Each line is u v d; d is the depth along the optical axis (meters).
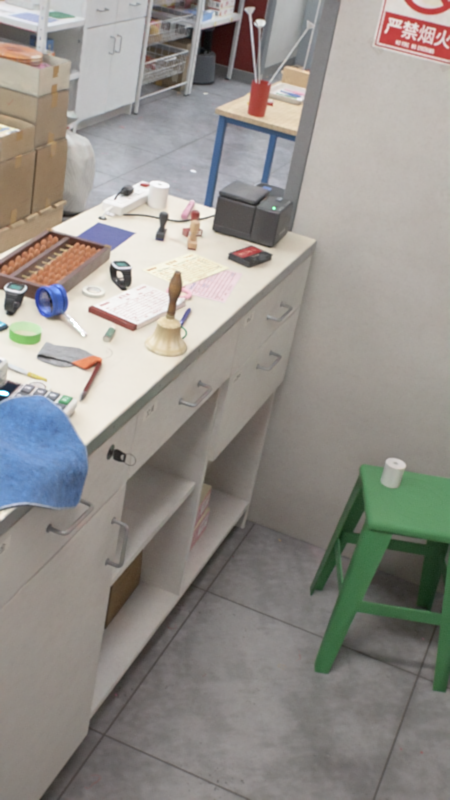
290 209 2.705
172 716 2.501
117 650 2.517
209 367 2.251
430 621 2.659
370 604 2.639
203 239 2.634
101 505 1.901
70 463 1.671
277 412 3.062
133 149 6.412
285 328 2.789
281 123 4.284
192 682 2.609
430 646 2.886
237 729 2.501
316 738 2.520
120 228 2.597
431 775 2.483
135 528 2.366
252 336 2.500
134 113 7.106
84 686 2.163
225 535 3.009
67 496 1.674
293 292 2.740
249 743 2.470
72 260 2.309
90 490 1.823
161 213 2.557
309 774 2.421
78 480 1.693
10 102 4.648
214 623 2.812
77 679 2.104
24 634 1.755
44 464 1.631
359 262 2.794
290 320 2.813
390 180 2.679
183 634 2.754
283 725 2.538
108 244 2.493
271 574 3.038
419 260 2.733
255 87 4.251
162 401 2.031
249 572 3.028
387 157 2.659
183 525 2.635
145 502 2.460
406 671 2.781
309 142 2.715
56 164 4.898
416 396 2.884
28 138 4.600
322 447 3.053
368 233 2.754
